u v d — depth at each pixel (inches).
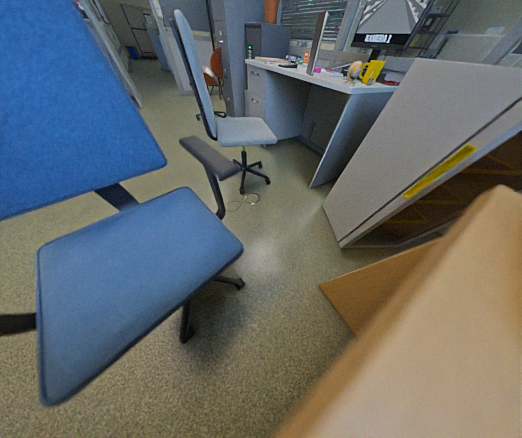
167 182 48.34
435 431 2.44
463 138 15.08
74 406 18.80
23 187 11.79
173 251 14.93
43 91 10.09
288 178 55.32
